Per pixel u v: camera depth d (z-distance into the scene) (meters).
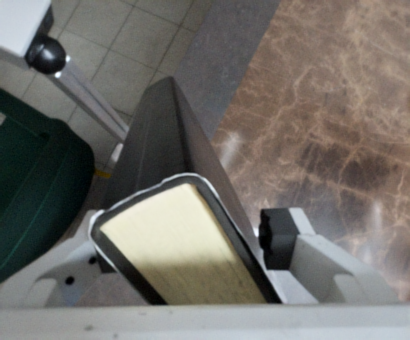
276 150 0.586
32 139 0.994
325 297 0.087
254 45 0.626
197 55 0.625
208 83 0.614
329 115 0.596
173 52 1.550
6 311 0.059
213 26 0.635
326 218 0.563
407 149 0.582
